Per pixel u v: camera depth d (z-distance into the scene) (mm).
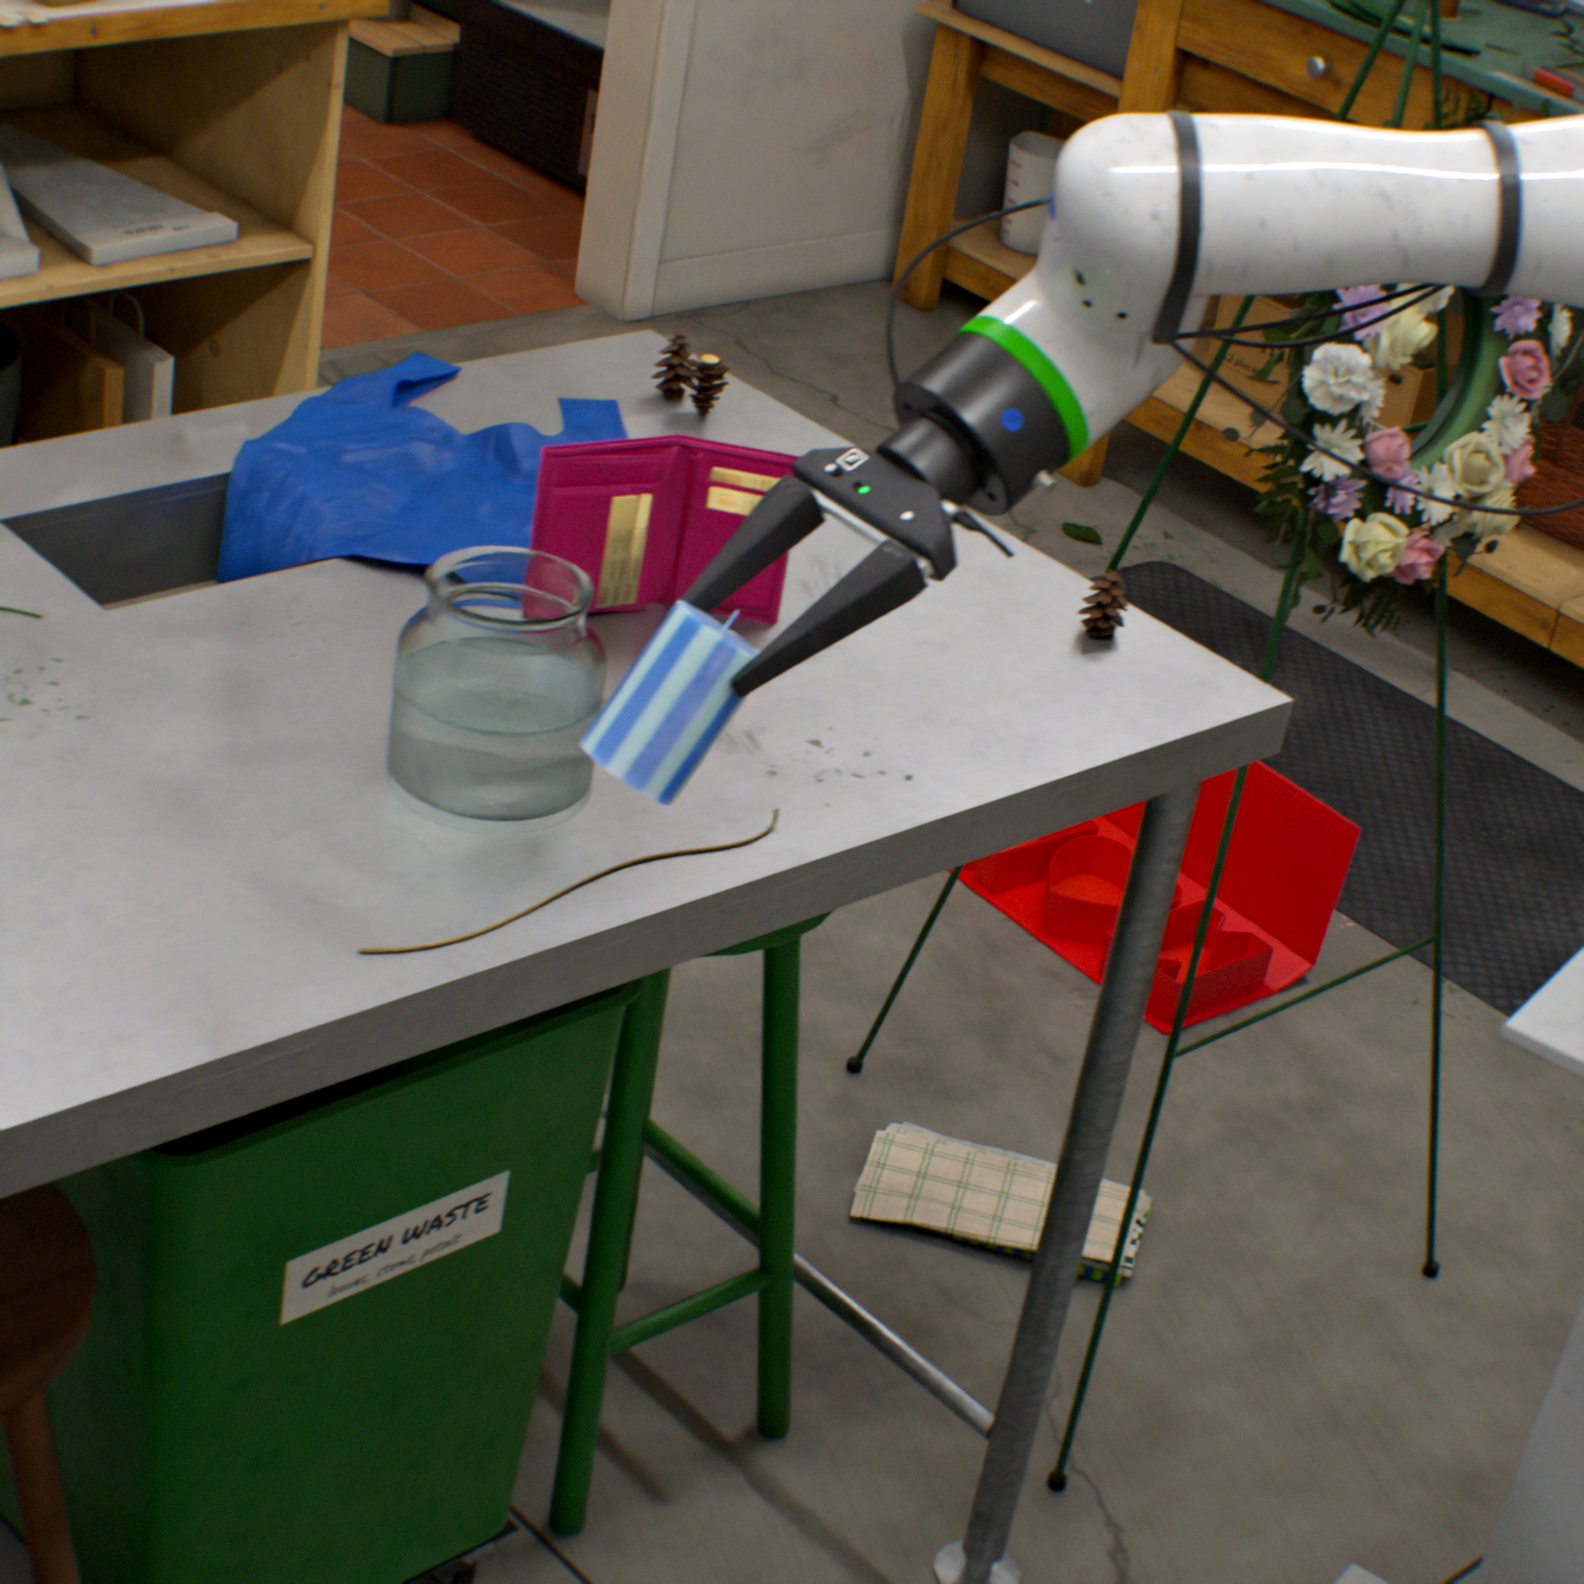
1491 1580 2203
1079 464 4749
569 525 2020
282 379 3859
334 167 3680
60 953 1614
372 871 1739
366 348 4810
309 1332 2074
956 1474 2680
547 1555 2508
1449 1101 3348
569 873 1771
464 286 5131
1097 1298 2939
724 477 2053
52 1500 1855
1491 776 4063
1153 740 2039
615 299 5088
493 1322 2234
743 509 2061
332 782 1821
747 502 2058
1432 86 2380
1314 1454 2775
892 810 1898
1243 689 2132
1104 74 4903
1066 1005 3405
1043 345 1710
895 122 5324
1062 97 5030
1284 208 1608
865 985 3378
